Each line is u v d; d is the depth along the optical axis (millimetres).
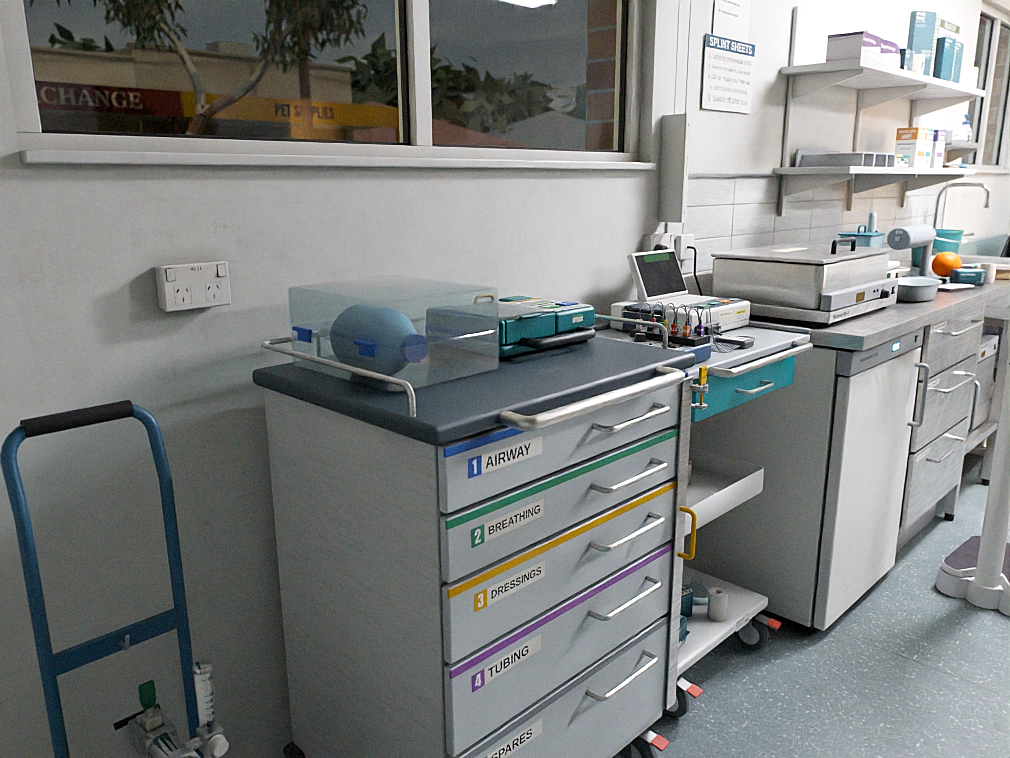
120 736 1406
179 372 1371
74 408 1259
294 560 1469
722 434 2366
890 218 3642
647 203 2269
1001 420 2325
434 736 1238
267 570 1566
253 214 1420
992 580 2416
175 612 1213
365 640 1336
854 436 2159
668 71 2235
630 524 1468
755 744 1852
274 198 1444
